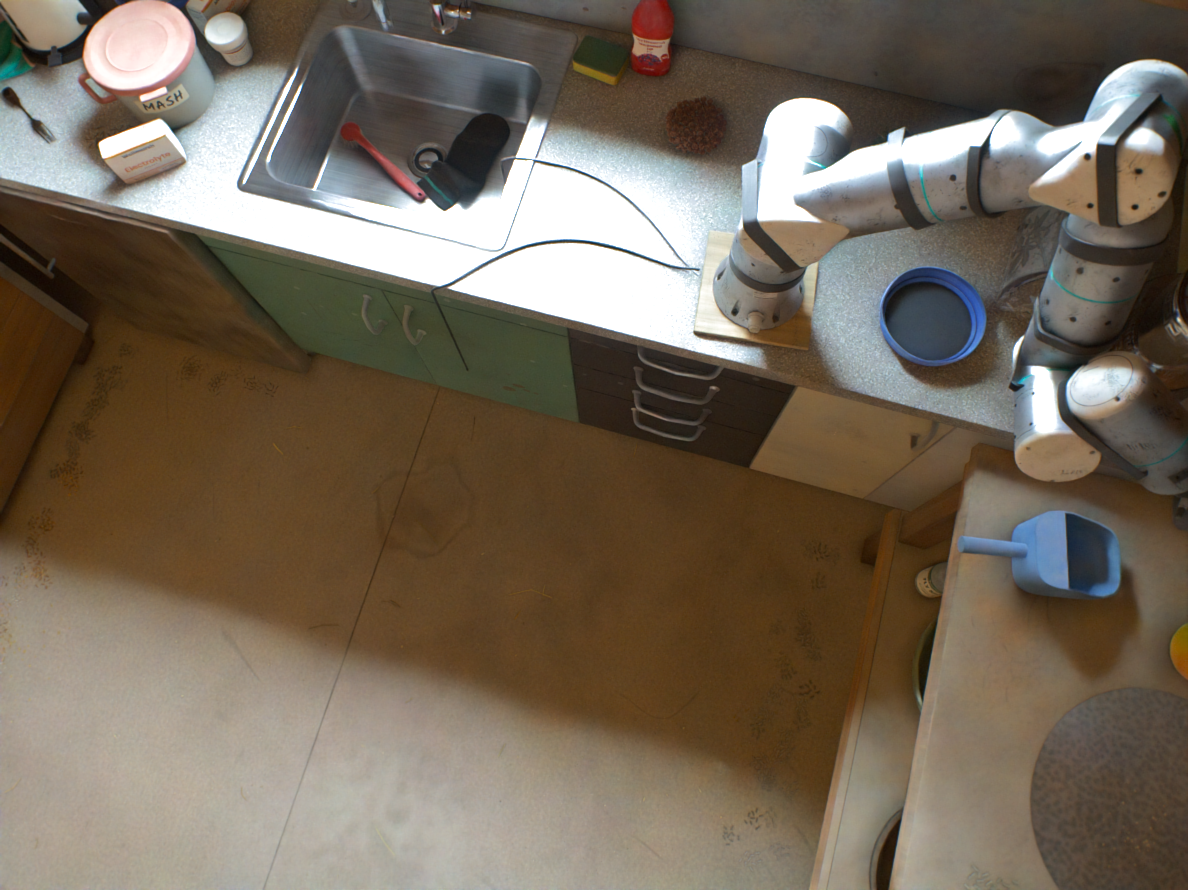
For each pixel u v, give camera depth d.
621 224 1.572
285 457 2.420
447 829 2.130
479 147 1.802
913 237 1.546
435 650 2.256
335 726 2.209
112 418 2.470
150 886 2.112
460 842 2.121
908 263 1.531
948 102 1.615
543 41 1.690
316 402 2.464
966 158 0.928
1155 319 1.357
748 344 1.497
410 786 2.162
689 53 1.674
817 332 1.499
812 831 2.102
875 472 1.958
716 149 1.610
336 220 1.593
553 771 2.162
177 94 1.585
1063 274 1.025
